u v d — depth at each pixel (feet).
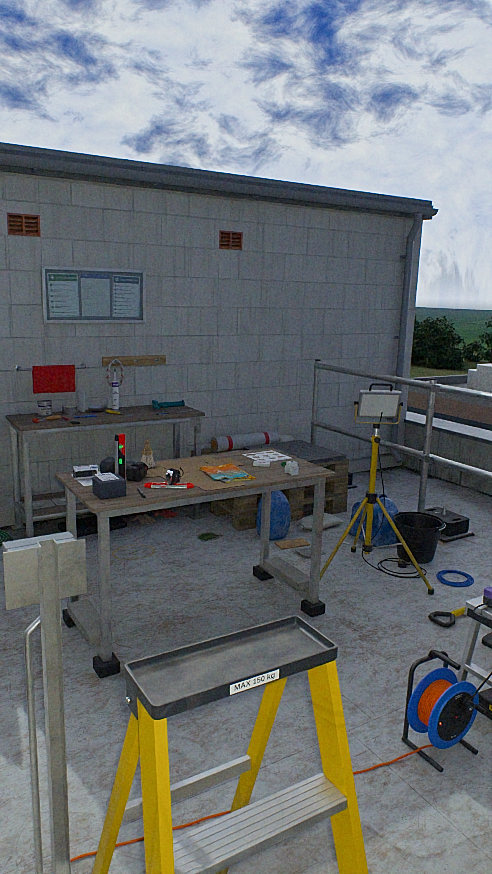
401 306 19.903
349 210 18.164
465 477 19.295
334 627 10.903
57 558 5.067
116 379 15.761
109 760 7.684
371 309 19.483
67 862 5.783
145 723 3.455
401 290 19.948
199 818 6.874
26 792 7.163
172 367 16.470
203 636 10.505
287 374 18.373
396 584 12.599
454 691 7.678
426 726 8.096
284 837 3.717
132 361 15.816
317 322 18.541
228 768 4.759
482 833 6.780
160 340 16.147
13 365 14.441
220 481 10.062
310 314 18.356
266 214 16.962
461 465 13.815
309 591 11.325
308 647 4.009
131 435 16.272
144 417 14.670
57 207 14.233
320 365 17.718
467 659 8.473
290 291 17.846
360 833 3.987
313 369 18.816
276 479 10.288
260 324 17.564
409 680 7.924
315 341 18.644
